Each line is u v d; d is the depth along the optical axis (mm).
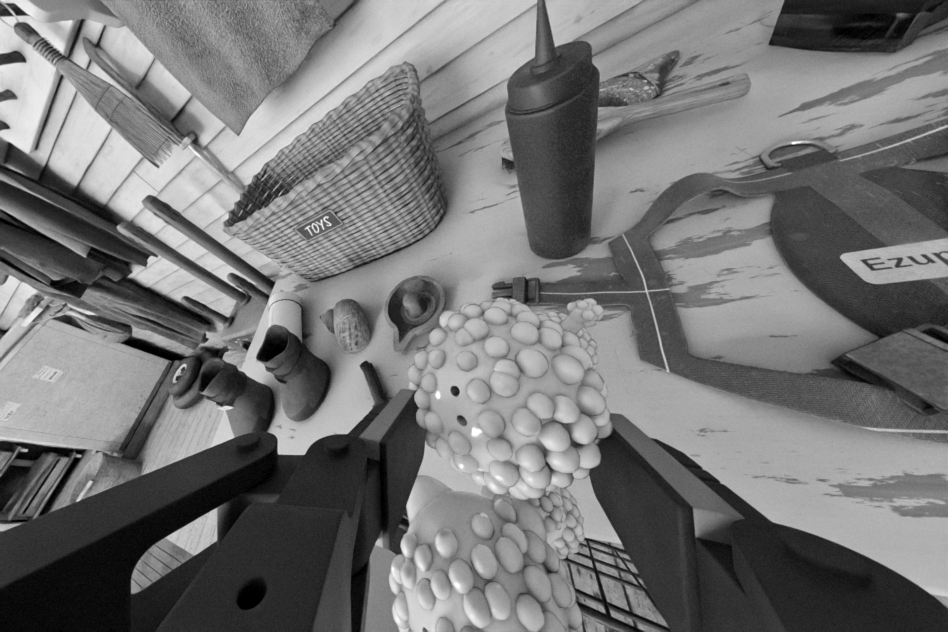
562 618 55
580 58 144
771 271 173
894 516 109
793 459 131
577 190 198
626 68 353
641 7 370
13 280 1344
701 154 239
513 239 301
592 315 83
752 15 290
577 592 211
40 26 444
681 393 165
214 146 619
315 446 52
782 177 194
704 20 325
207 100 422
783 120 217
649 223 221
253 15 335
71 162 698
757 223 190
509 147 348
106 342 1700
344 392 311
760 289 171
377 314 353
